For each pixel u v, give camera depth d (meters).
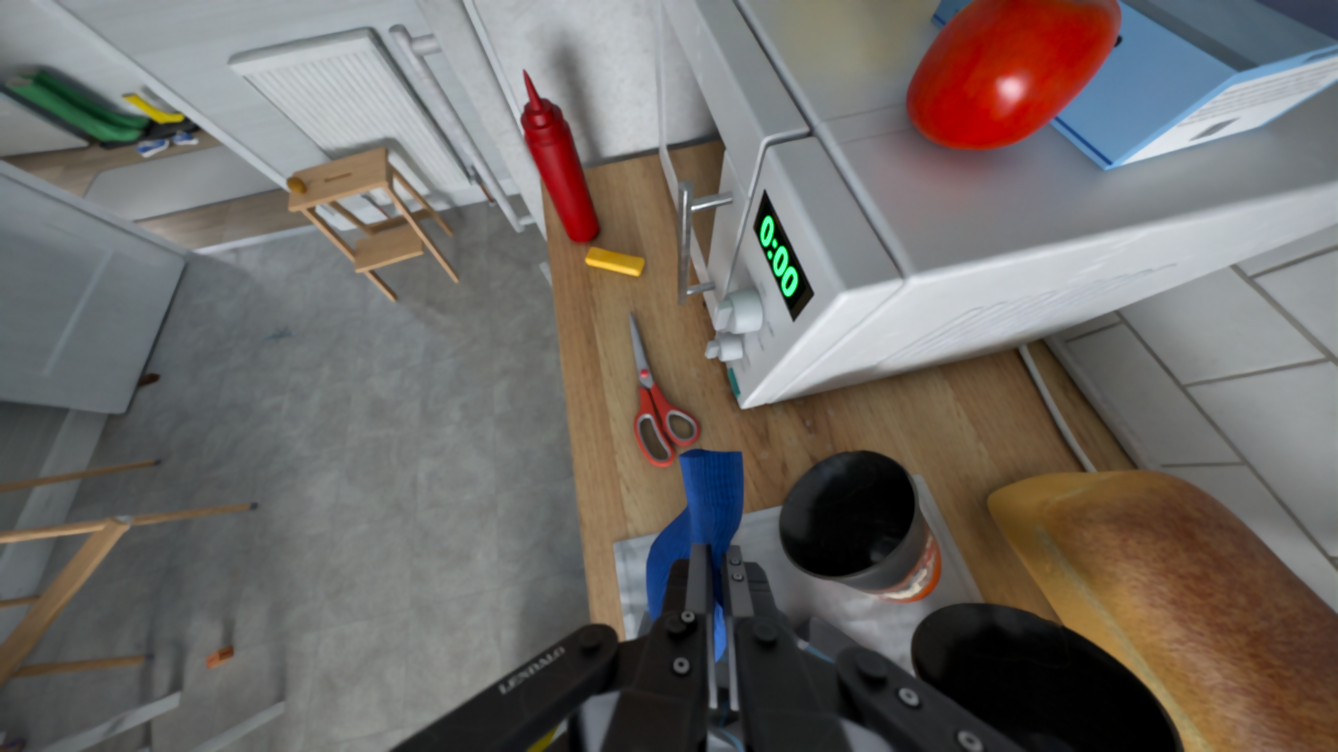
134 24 1.016
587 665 0.062
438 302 1.579
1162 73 0.132
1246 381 0.268
